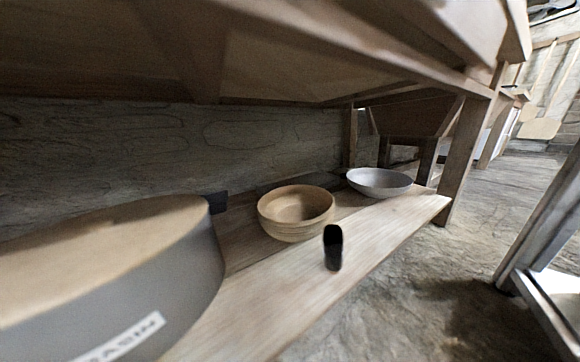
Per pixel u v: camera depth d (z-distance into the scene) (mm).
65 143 439
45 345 133
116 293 154
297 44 113
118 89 414
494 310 362
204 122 612
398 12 127
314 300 267
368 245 383
